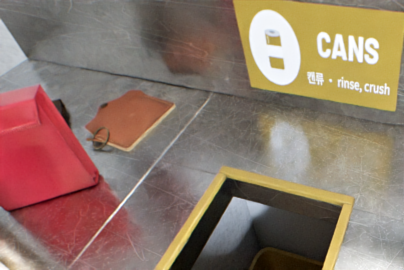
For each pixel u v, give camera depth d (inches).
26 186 14.60
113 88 20.87
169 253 13.12
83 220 14.61
